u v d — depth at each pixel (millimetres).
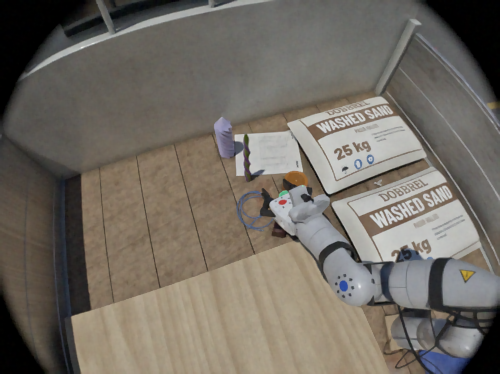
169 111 864
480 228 814
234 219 882
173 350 639
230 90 876
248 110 1003
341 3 680
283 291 704
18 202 668
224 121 822
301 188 487
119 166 980
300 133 954
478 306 223
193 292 704
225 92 876
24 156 745
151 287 786
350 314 675
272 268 731
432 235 727
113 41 572
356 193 921
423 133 966
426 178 831
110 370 611
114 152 941
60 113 690
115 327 661
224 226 871
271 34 721
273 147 1010
